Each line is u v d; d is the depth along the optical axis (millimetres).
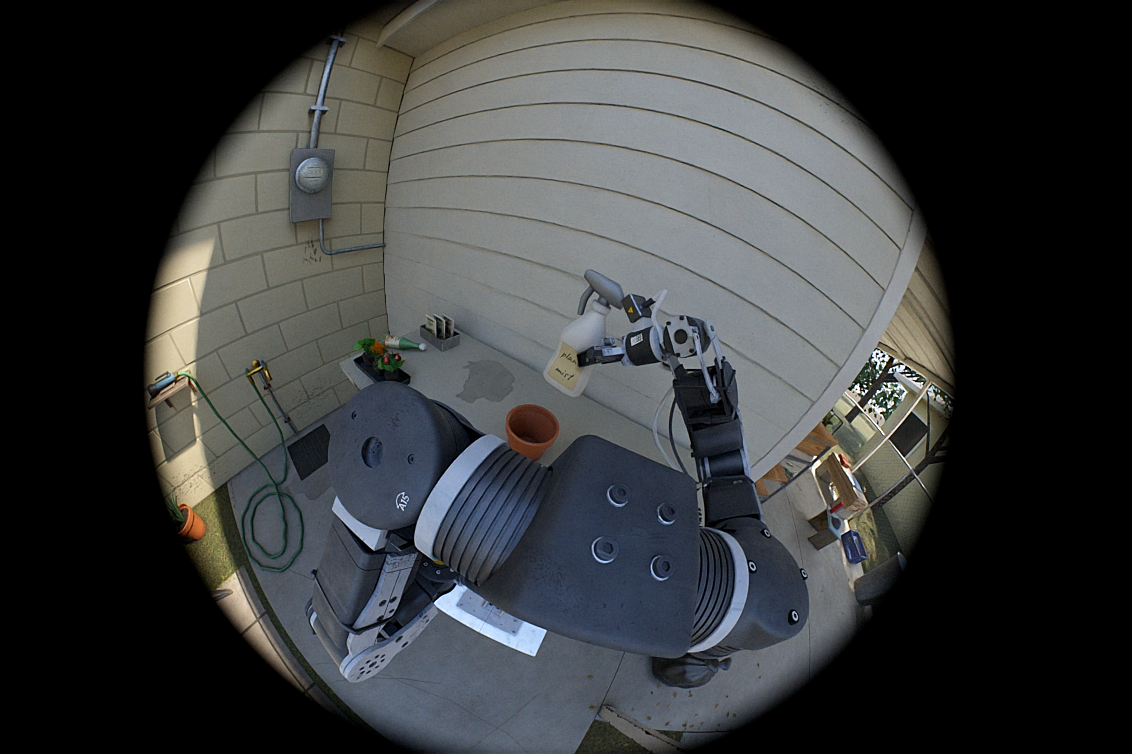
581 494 101
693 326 247
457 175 714
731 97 229
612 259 644
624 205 549
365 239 1000
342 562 90
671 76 264
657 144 410
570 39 267
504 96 472
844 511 1178
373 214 952
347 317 1140
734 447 257
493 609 444
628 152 461
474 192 728
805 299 395
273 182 363
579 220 627
